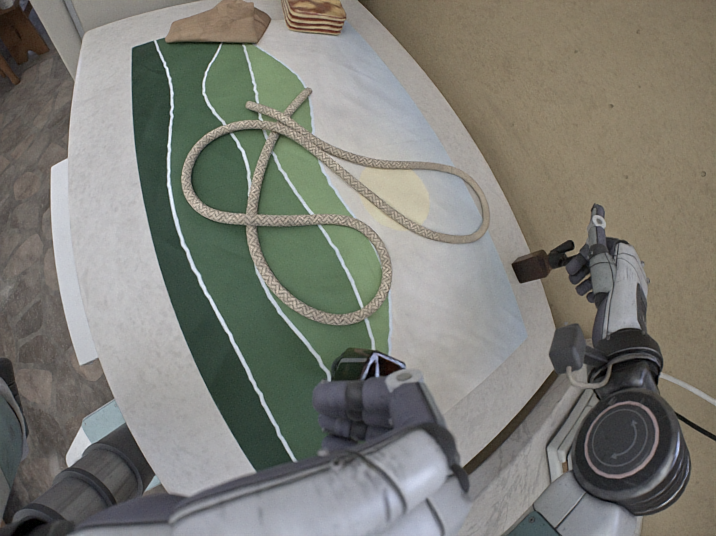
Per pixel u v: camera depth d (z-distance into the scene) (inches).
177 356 7.66
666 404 2.74
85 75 7.75
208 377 7.81
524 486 9.41
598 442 3.68
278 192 9.77
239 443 7.63
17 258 26.88
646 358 4.21
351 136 11.30
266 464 7.72
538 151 14.09
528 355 12.25
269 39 11.36
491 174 14.00
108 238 7.49
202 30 9.44
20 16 19.46
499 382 11.29
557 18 8.08
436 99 14.08
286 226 9.62
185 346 7.82
